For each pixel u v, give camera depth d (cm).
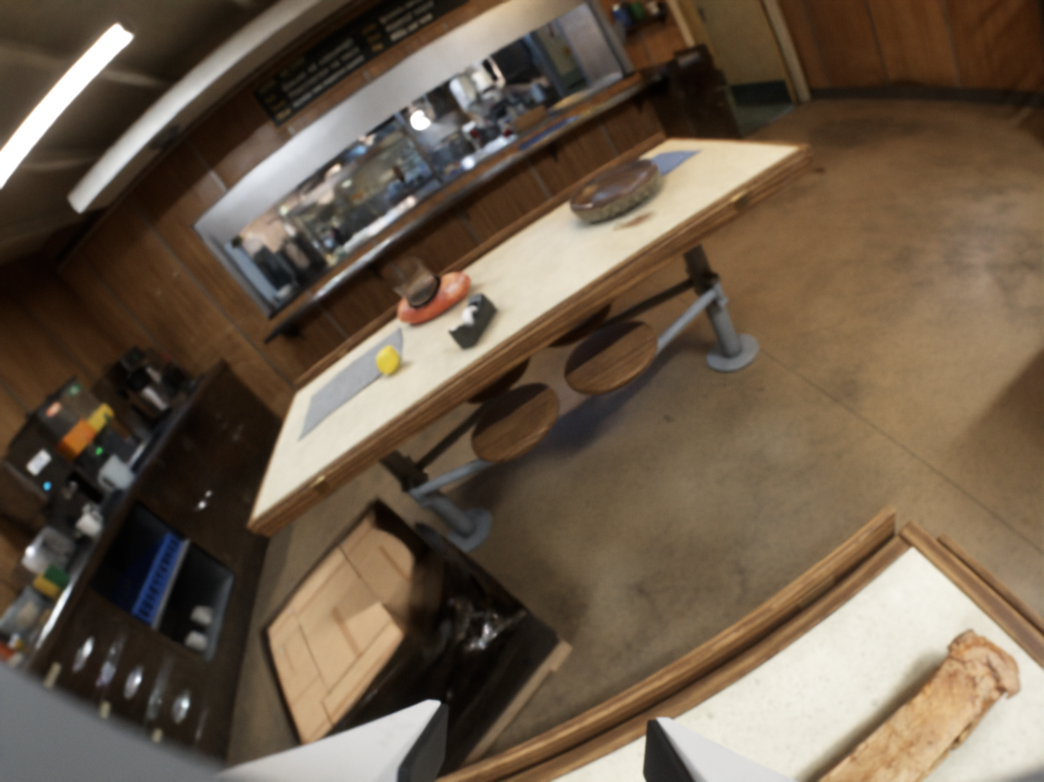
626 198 126.6
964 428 104.9
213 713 148.8
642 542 137.6
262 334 311.3
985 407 104.6
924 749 21.2
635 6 273.7
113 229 245.7
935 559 33.3
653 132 329.7
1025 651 23.9
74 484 161.2
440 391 108.5
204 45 194.5
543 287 121.0
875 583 35.1
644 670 107.1
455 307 144.7
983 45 186.6
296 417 150.6
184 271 274.9
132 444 245.5
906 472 107.3
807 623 36.1
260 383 325.5
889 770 21.6
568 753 37.3
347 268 310.2
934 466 103.5
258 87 241.6
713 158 132.0
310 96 254.6
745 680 35.2
